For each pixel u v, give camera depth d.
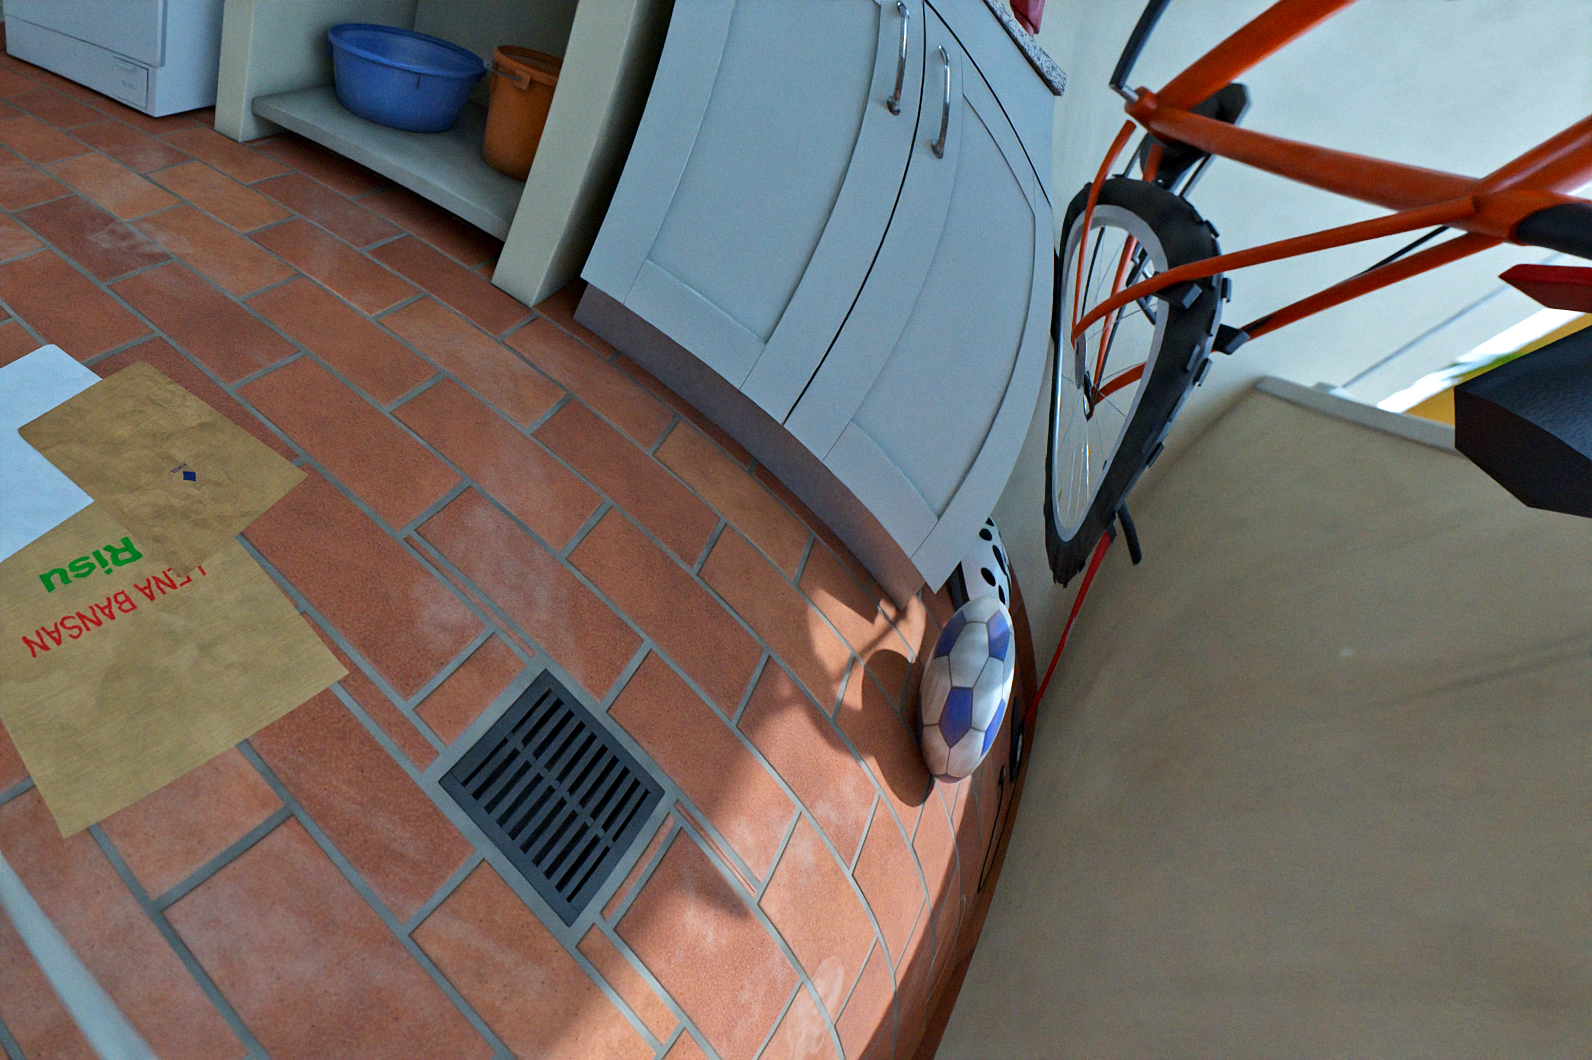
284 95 1.215
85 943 0.417
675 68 0.550
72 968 0.233
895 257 0.383
